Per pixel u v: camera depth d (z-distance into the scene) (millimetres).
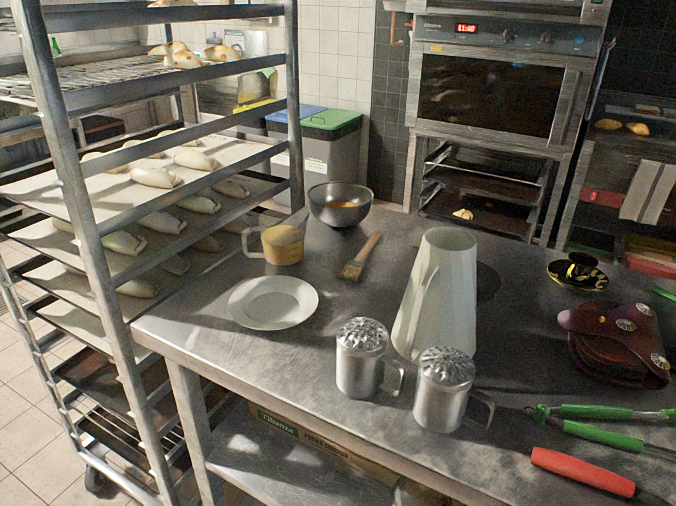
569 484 522
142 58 1125
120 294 988
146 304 960
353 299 835
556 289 878
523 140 2016
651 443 571
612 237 2634
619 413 592
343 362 609
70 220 743
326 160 2922
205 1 3409
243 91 3215
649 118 2211
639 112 2240
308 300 799
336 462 946
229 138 1277
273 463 940
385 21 2835
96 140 3175
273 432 1008
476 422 580
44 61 590
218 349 711
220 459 944
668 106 2290
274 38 3268
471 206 2652
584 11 1605
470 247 622
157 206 867
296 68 1107
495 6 1844
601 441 565
